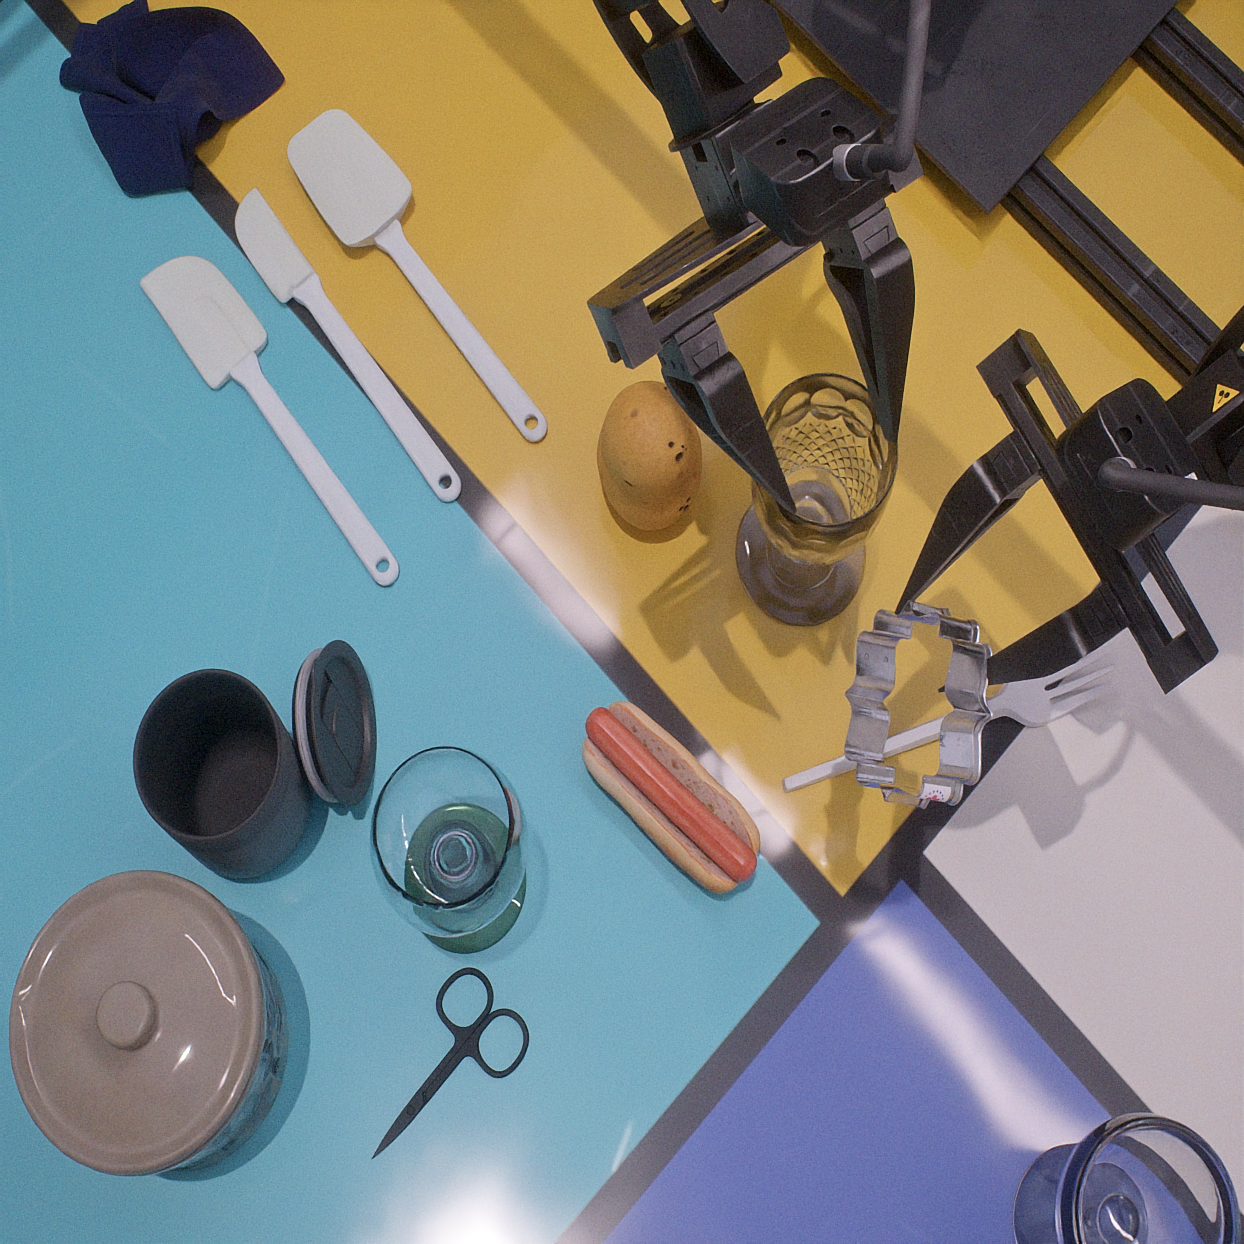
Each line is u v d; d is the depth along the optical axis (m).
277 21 1.173
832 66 1.160
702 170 0.685
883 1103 0.974
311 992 0.994
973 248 1.122
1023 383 0.754
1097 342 1.103
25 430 1.092
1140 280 1.087
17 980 0.887
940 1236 0.954
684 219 1.129
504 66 1.162
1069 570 1.060
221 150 1.146
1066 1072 0.978
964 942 0.998
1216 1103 0.972
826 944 0.999
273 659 1.049
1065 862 1.011
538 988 0.993
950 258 1.120
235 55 1.163
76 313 1.114
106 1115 0.868
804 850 1.014
